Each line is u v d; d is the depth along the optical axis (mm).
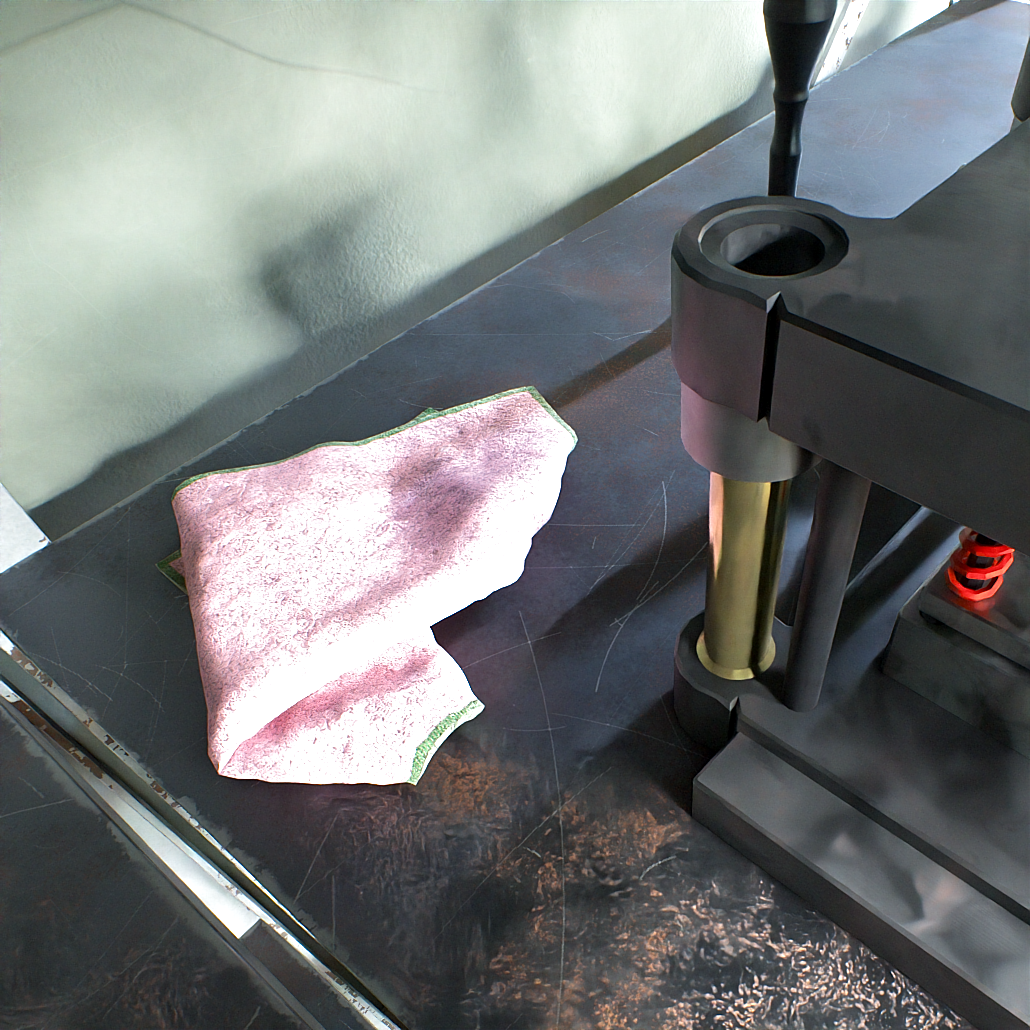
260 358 543
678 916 303
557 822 326
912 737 299
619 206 623
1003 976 259
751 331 188
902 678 310
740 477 228
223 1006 287
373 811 330
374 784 338
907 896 275
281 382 564
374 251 570
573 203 692
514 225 655
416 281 609
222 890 662
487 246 644
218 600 357
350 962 296
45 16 379
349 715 330
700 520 424
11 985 293
